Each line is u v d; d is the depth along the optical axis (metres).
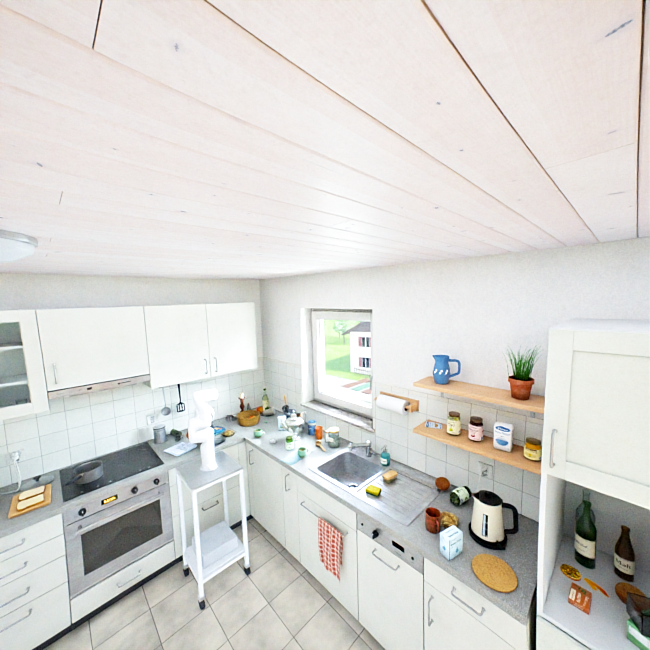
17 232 0.937
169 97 0.330
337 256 1.661
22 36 0.263
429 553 1.483
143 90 0.320
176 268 2.018
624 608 1.239
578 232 1.131
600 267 1.393
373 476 2.129
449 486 1.936
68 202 0.664
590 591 1.298
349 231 1.036
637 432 0.951
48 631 1.944
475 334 1.822
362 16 0.243
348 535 1.927
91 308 2.143
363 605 1.893
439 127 0.400
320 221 0.885
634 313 1.333
